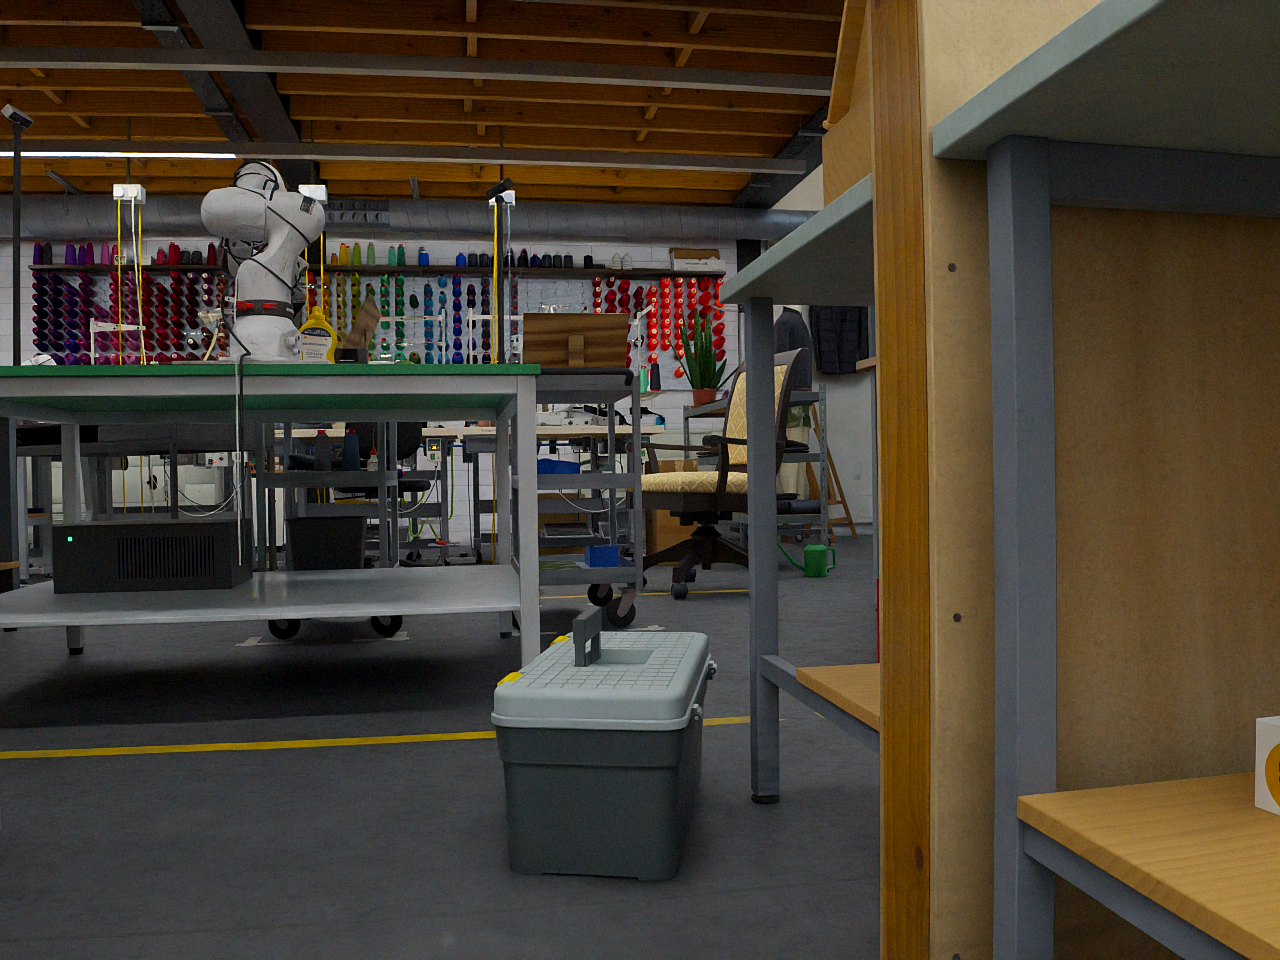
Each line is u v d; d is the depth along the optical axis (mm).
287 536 3525
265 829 1406
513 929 1087
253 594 2354
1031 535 770
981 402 841
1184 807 725
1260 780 714
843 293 1466
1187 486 875
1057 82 660
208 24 4073
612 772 1214
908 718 887
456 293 6996
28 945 1036
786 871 1237
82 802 1519
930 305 835
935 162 833
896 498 907
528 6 4382
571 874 1240
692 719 1254
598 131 5947
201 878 1228
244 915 1122
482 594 2300
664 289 7235
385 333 6998
